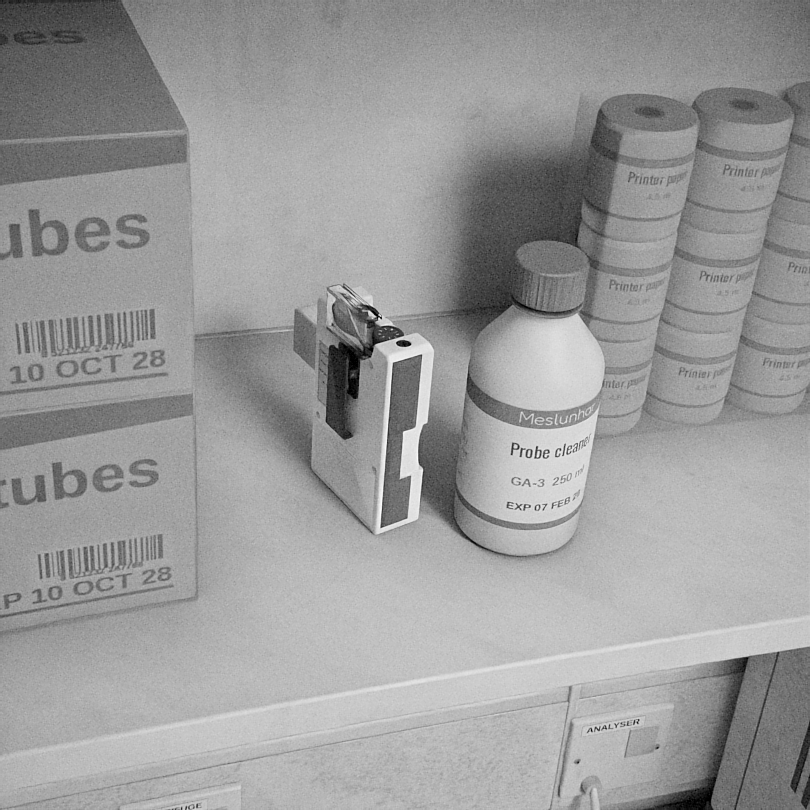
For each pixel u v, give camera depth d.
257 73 0.736
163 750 0.576
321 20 0.730
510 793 1.067
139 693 0.582
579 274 0.601
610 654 0.625
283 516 0.681
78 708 0.574
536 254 0.610
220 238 0.782
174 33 0.712
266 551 0.660
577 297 0.609
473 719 1.008
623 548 0.680
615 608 0.644
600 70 0.793
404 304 0.842
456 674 0.604
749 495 0.722
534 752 1.049
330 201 0.789
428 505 0.696
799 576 0.673
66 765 0.565
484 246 0.836
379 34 0.743
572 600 0.647
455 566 0.660
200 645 0.607
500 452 0.635
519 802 1.076
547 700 1.023
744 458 0.748
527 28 0.766
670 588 0.658
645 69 0.802
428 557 0.664
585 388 0.620
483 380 0.625
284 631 0.617
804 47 0.825
